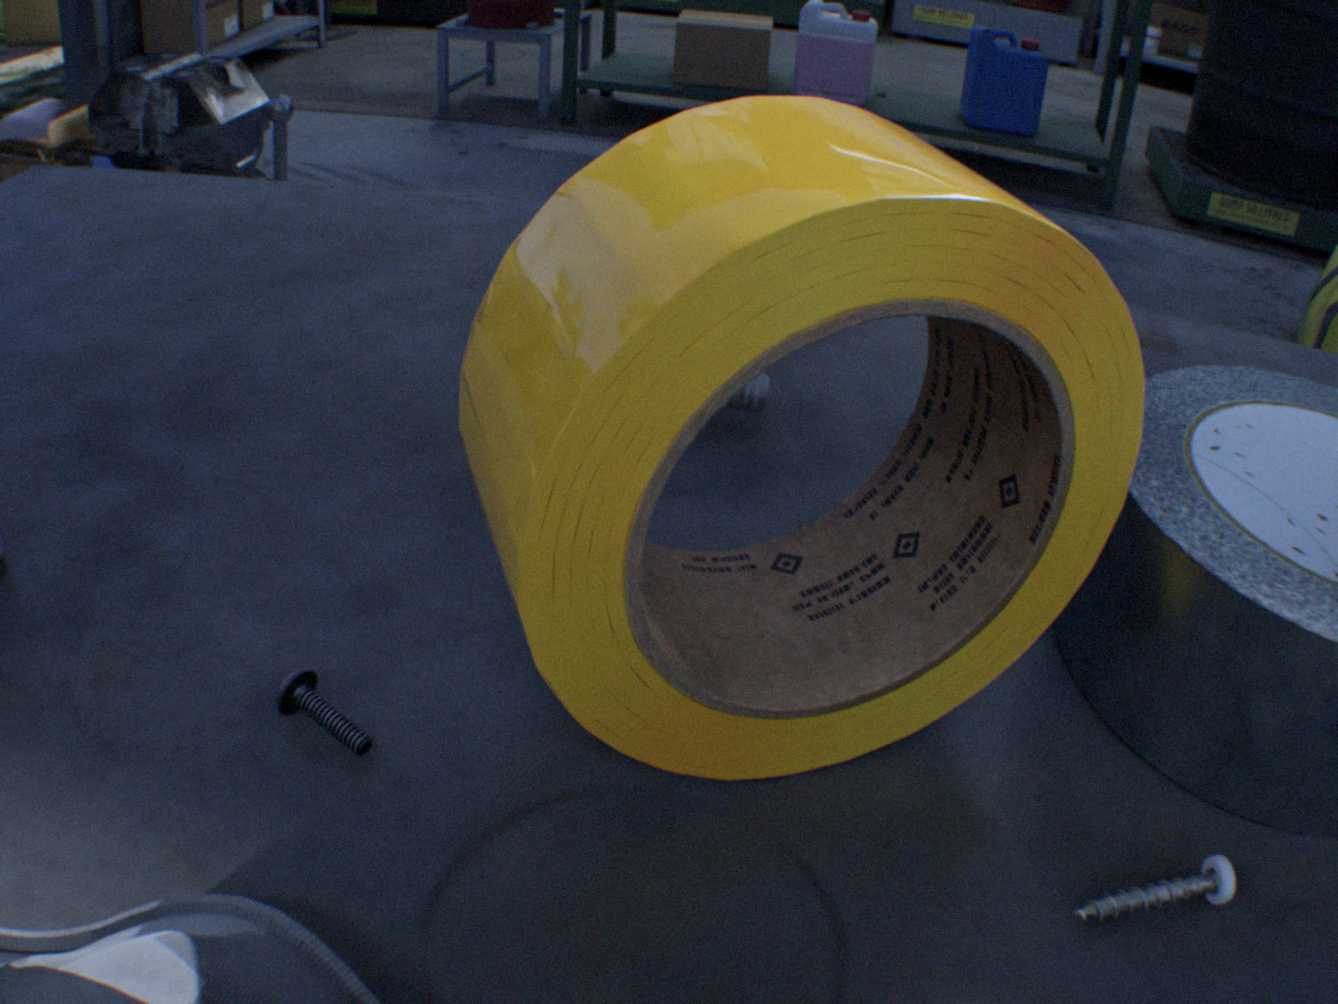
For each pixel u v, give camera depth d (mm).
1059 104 4398
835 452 311
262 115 2007
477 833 195
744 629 215
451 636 238
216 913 160
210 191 466
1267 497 266
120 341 343
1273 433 256
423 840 192
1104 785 212
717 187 159
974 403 213
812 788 209
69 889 171
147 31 3767
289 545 260
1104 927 182
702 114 182
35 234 422
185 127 1899
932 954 178
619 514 162
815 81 3308
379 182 2961
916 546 222
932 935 181
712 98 3347
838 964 176
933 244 155
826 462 307
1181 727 206
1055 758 218
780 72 3663
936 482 224
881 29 5268
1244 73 3002
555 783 206
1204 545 199
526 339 169
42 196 462
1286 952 175
